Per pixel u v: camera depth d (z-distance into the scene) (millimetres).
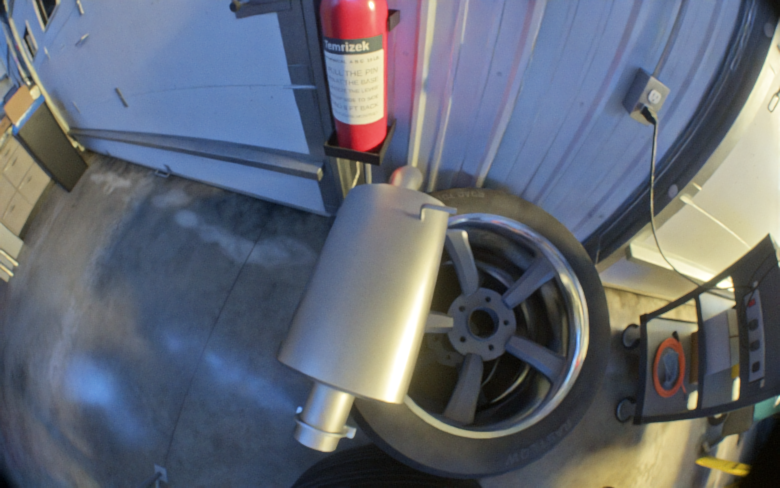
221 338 865
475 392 413
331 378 306
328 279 400
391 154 838
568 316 481
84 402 545
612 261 753
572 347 424
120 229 1160
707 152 270
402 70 584
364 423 359
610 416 578
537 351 446
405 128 735
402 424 351
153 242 1109
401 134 758
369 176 960
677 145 359
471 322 759
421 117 678
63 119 1363
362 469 429
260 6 435
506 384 607
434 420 358
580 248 518
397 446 329
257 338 875
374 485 335
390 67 585
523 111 557
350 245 426
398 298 372
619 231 658
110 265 1020
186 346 832
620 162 525
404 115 698
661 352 535
